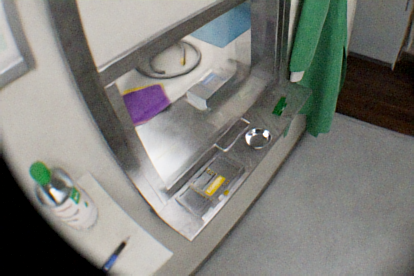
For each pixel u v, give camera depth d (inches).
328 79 50.65
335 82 51.07
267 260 40.68
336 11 45.32
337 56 48.56
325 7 41.34
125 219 11.78
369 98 89.92
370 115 82.51
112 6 14.92
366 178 60.97
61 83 12.26
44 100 11.13
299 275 37.20
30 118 10.14
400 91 92.86
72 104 13.13
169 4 19.49
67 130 12.80
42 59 10.86
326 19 46.97
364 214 51.03
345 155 68.48
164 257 10.07
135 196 19.45
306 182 60.69
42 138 10.90
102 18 14.41
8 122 8.60
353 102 88.22
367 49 106.47
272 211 52.75
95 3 13.69
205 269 36.95
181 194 23.11
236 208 44.61
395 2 93.22
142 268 8.94
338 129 77.46
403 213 49.59
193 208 21.36
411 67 106.36
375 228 46.97
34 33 10.18
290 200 55.75
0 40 7.92
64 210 8.49
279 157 59.96
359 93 92.33
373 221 48.87
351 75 101.56
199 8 22.74
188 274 32.89
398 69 105.16
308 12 40.48
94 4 13.64
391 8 94.89
